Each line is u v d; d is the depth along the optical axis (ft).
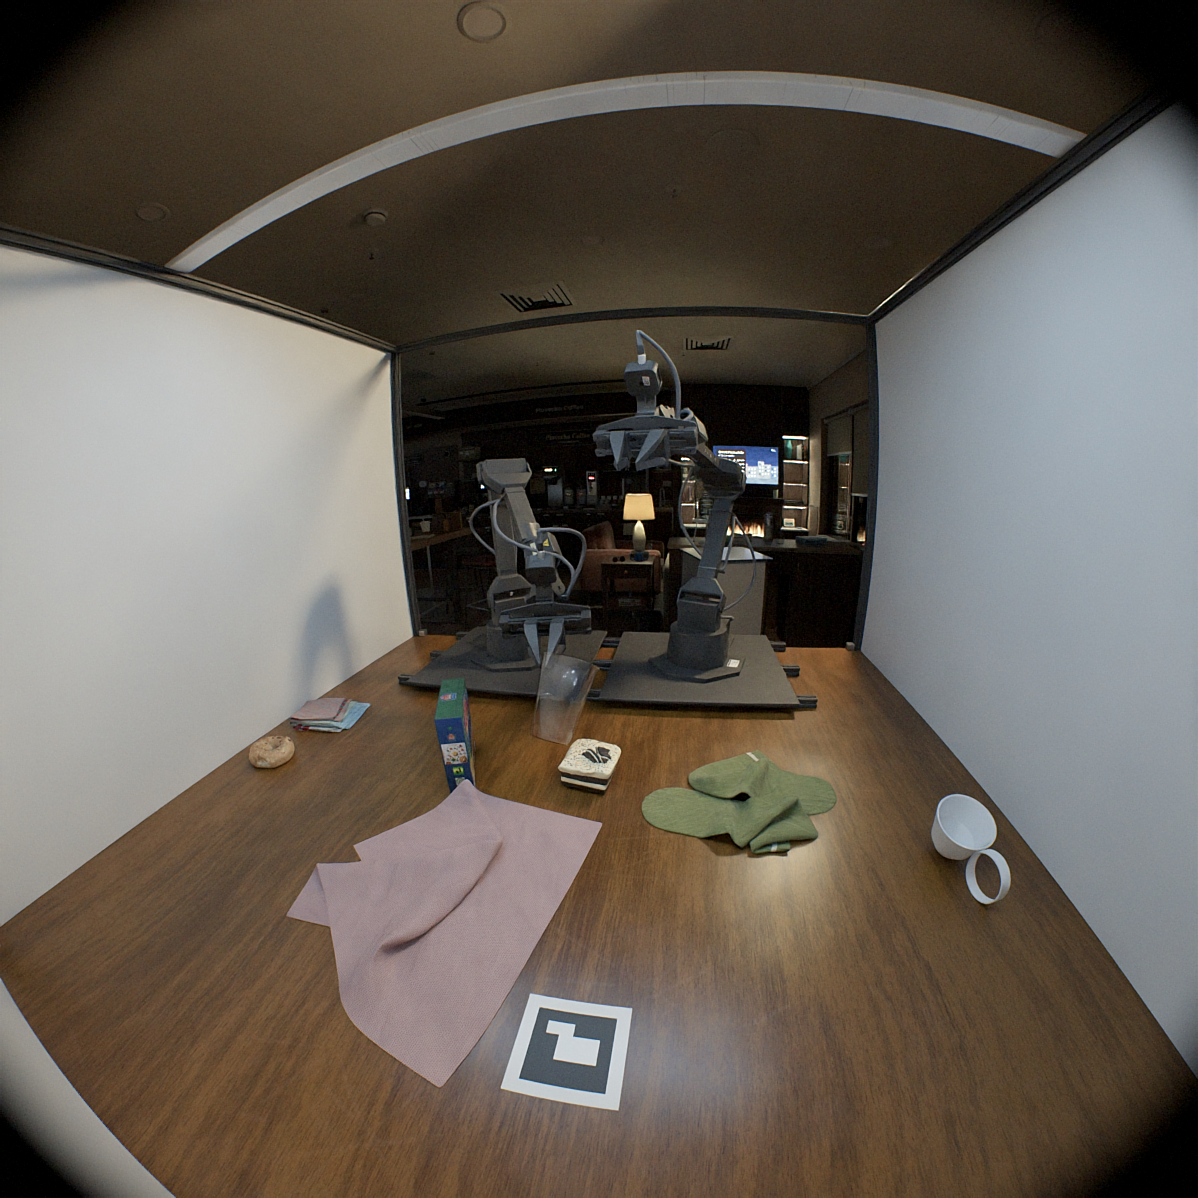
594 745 2.130
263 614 2.387
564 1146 0.599
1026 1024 0.620
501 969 1.098
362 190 4.268
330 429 2.860
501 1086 0.742
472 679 3.024
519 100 0.934
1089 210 0.684
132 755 1.450
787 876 1.401
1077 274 0.845
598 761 1.989
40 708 1.025
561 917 1.310
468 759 1.920
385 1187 0.458
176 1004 0.734
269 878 1.325
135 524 1.492
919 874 1.268
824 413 16.377
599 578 15.175
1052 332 1.058
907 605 2.620
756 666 3.072
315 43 1.807
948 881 1.197
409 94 2.751
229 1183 0.361
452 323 10.413
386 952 1.086
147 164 2.330
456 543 22.730
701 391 19.396
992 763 1.581
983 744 1.675
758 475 19.742
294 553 2.640
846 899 1.246
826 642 10.171
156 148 2.192
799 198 4.788
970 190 3.483
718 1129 0.616
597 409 21.395
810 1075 0.704
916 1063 0.649
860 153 3.488
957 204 3.875
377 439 3.441
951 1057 0.628
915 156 3.235
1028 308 1.150
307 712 2.553
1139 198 0.493
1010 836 1.299
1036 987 0.704
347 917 1.219
